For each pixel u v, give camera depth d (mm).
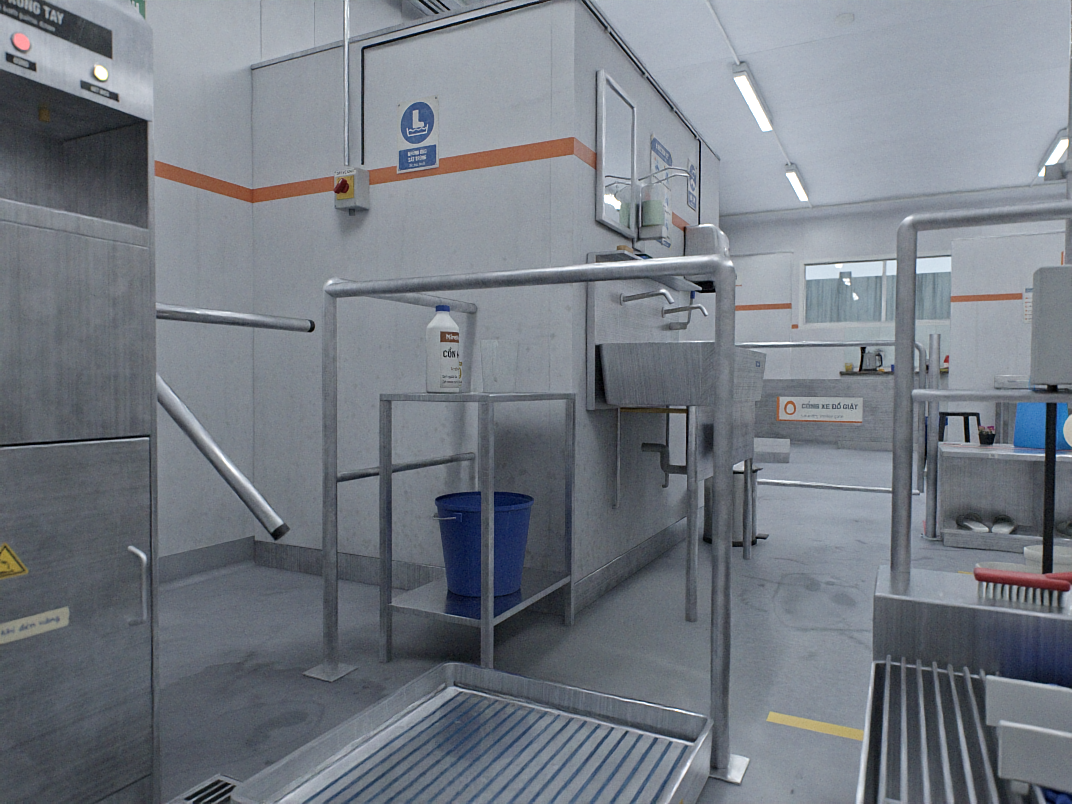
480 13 2409
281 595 2524
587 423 2407
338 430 2731
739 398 2647
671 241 3224
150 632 1185
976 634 1141
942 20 4442
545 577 2183
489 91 2401
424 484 2557
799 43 4751
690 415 2255
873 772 1185
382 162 2608
